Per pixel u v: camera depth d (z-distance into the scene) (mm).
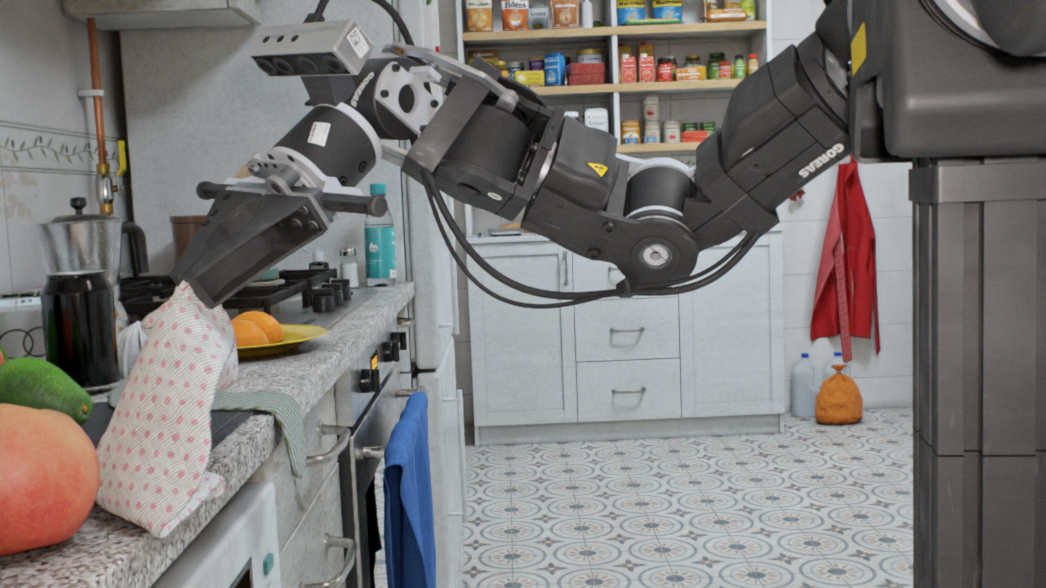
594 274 4254
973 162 448
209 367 574
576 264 4249
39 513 502
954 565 459
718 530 3154
